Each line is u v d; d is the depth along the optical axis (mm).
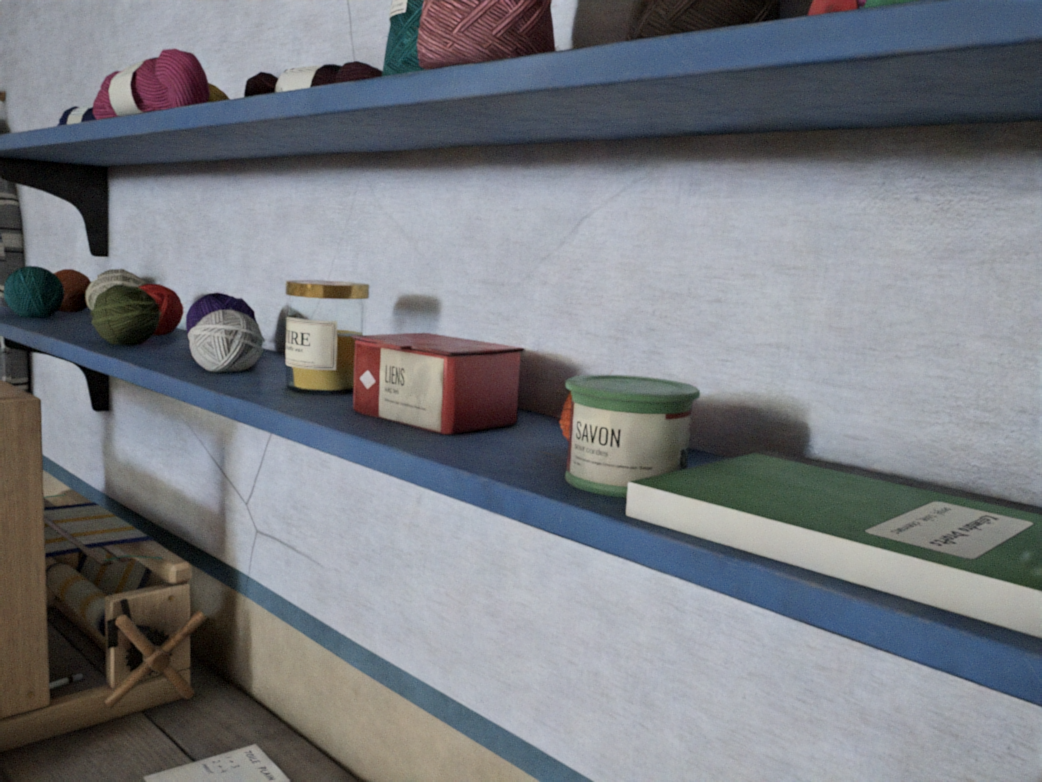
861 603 460
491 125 777
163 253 1518
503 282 949
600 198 850
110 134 1084
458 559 1031
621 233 836
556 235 892
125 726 1283
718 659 793
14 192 2027
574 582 908
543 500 614
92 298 1495
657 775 851
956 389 636
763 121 663
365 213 1111
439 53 708
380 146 1013
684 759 827
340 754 1236
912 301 654
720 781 801
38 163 1576
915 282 651
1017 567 449
